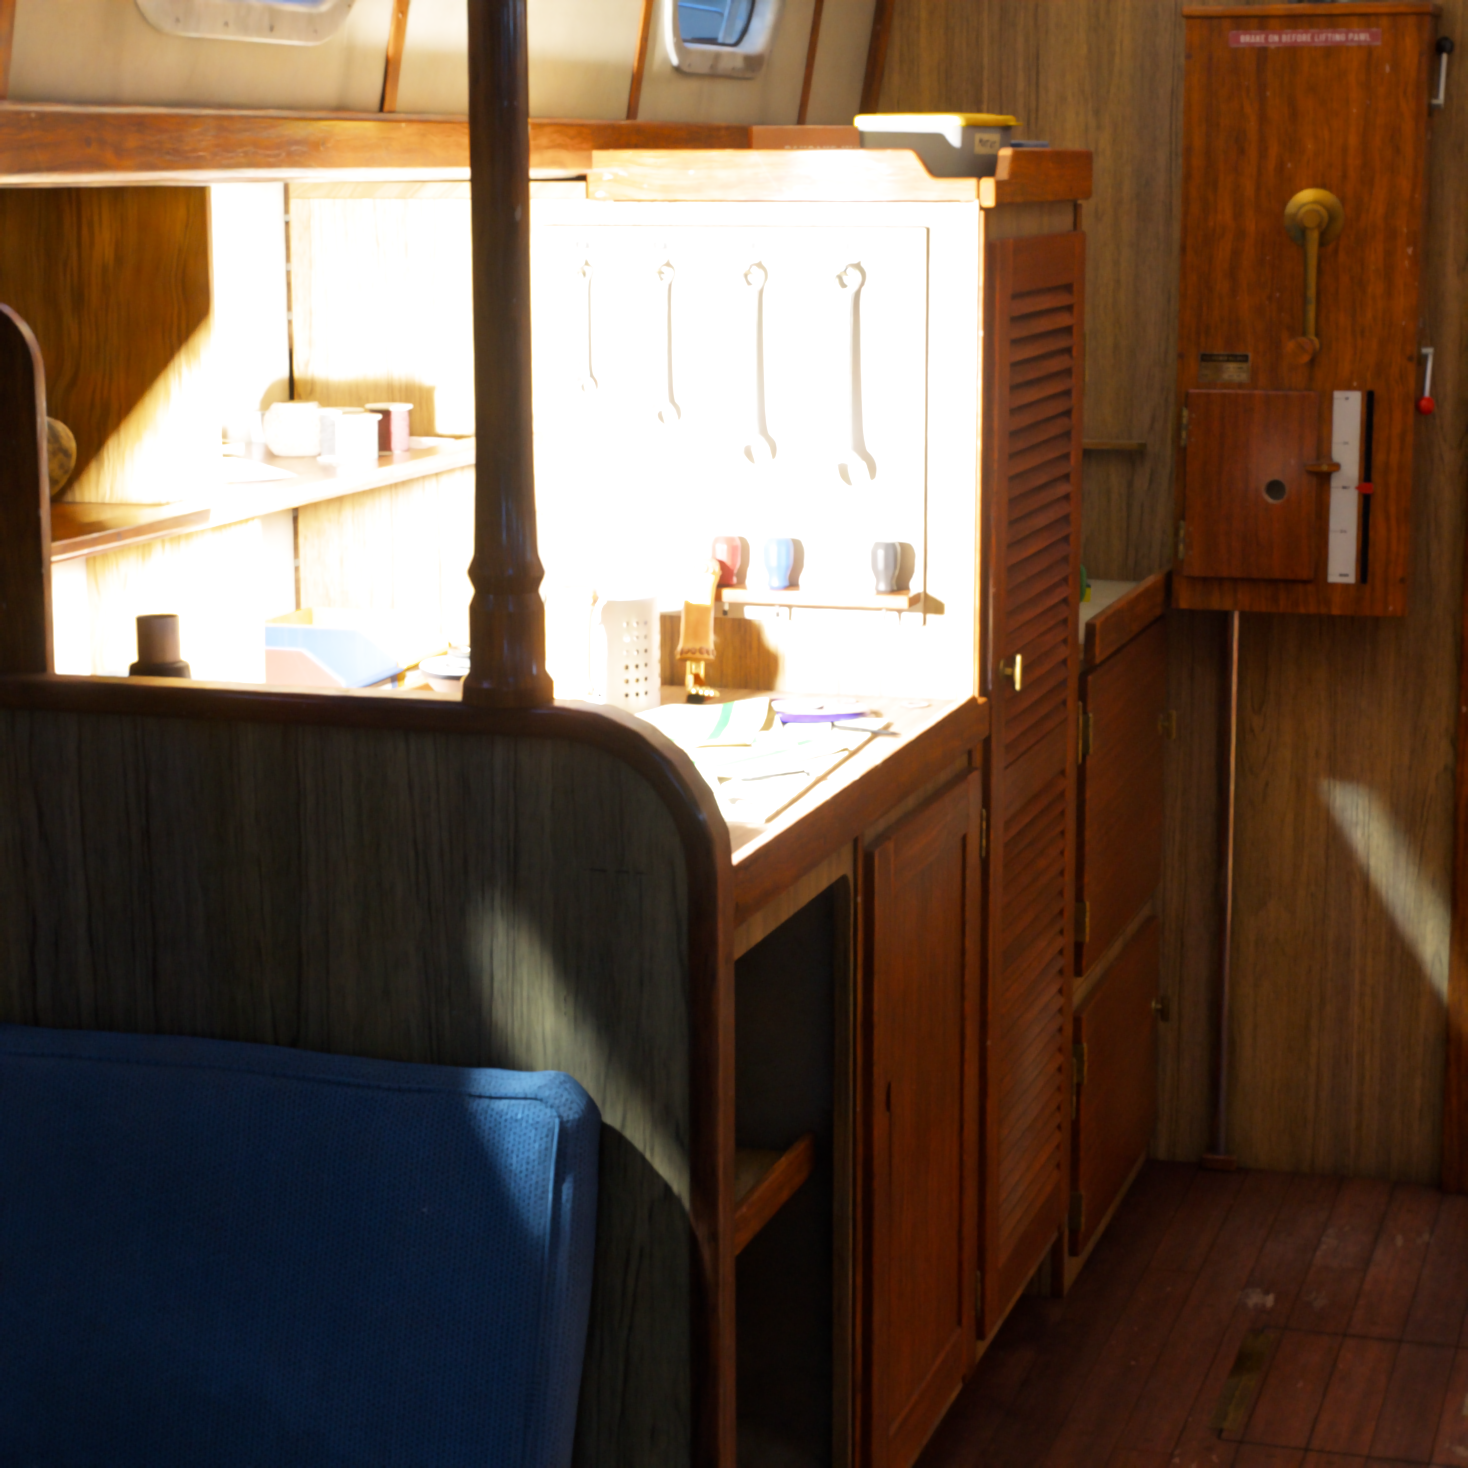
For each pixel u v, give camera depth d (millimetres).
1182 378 4396
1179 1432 3725
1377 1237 4398
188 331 2866
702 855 1995
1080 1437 3711
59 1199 2074
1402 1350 3980
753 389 3452
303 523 3674
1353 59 4256
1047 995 3881
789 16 4173
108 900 2139
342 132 2870
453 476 3609
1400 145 4257
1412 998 4581
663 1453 2087
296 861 2092
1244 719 4583
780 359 3462
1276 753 4578
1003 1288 3705
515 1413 1975
